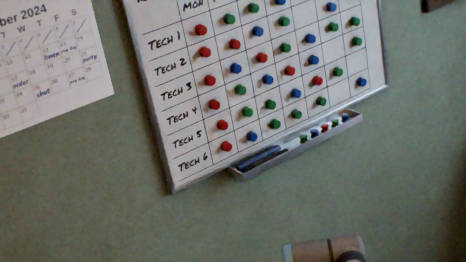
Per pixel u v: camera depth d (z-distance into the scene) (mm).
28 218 1453
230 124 1676
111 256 1595
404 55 1982
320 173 1911
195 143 1632
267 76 1690
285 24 1669
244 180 1665
